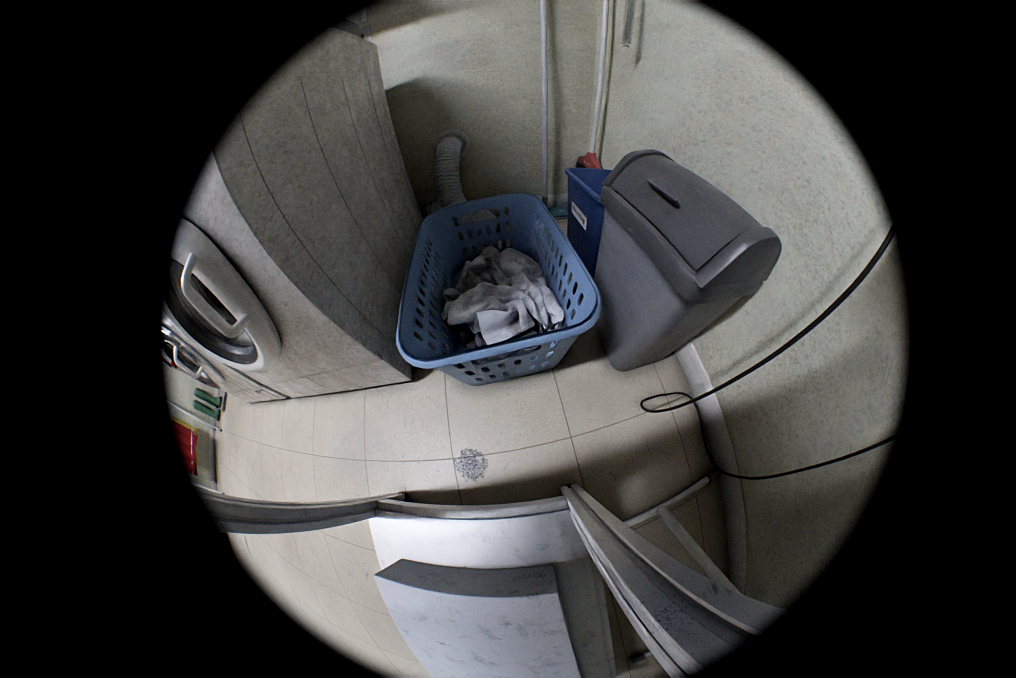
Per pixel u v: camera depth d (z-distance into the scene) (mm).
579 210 579
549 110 566
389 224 482
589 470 442
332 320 259
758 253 159
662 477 415
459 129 572
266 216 87
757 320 292
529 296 555
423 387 548
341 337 299
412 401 526
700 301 232
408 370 526
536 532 264
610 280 459
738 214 167
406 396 532
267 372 284
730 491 324
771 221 192
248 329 125
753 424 303
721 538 270
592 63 343
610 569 84
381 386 543
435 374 569
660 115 308
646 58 174
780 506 146
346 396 517
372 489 382
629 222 300
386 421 490
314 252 205
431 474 429
